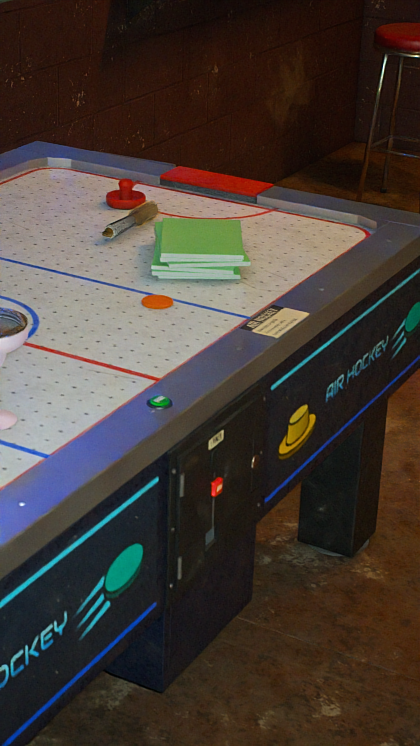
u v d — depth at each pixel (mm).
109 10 4661
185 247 2844
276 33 5809
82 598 2071
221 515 2427
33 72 4364
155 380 2381
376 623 3088
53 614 2004
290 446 2671
